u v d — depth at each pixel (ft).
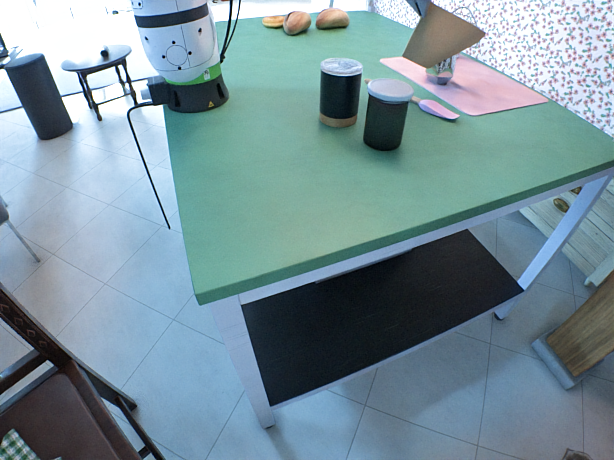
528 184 1.944
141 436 2.775
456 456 3.131
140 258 4.931
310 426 3.377
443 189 1.879
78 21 17.328
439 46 2.557
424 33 2.501
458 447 3.195
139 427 2.832
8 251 4.922
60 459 1.710
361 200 1.794
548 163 2.127
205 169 1.968
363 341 3.286
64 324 4.080
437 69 2.836
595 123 2.617
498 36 3.300
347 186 1.876
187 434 3.263
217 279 1.415
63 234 5.235
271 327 3.378
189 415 3.405
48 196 5.928
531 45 2.975
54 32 15.735
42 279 4.570
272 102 2.615
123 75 10.243
